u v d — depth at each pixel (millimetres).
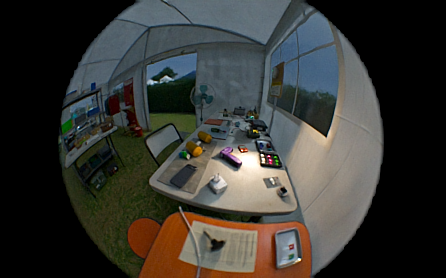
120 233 402
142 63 1706
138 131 2261
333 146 243
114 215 547
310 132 419
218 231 270
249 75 1627
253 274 111
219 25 1121
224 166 586
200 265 148
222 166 585
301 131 516
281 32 534
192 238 236
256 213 343
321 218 191
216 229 277
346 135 172
